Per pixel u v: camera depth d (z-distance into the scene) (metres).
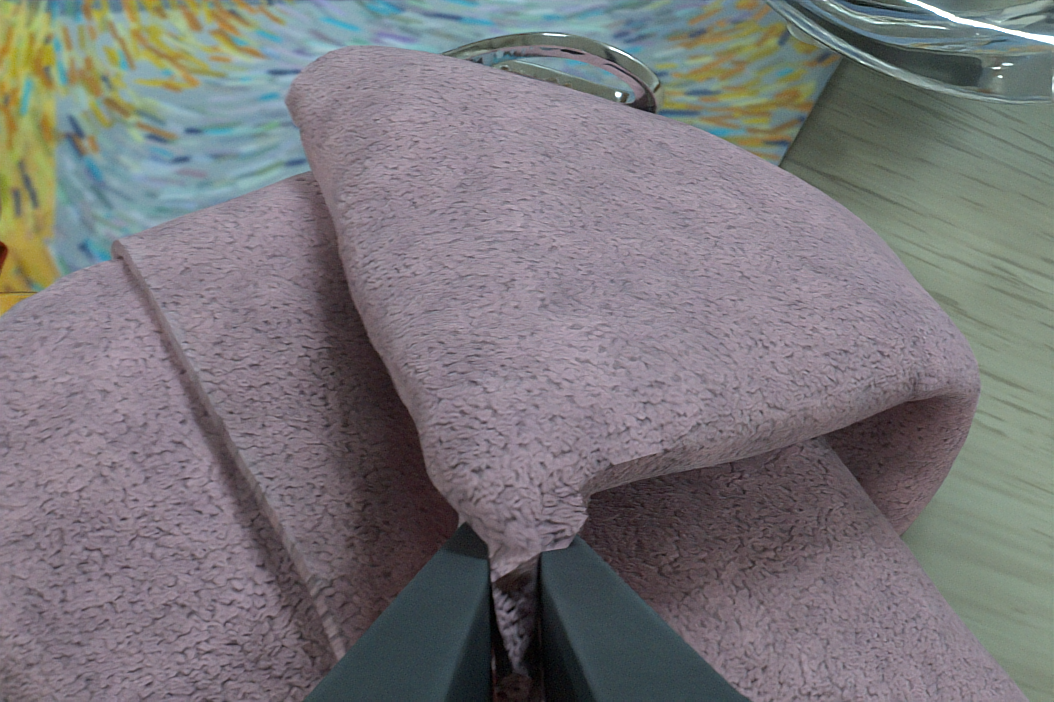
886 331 0.156
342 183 0.157
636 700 0.084
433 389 0.115
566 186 0.157
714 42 0.251
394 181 0.154
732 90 0.245
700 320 0.138
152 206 0.196
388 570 0.132
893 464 0.182
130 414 0.133
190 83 0.212
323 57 0.184
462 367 0.116
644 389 0.123
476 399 0.113
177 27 0.217
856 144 0.249
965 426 0.177
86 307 0.141
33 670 0.112
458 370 0.116
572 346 0.124
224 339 0.143
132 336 0.140
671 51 0.246
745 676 0.137
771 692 0.139
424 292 0.130
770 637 0.142
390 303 0.133
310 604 0.129
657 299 0.139
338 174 0.160
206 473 0.133
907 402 0.178
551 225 0.147
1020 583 0.203
